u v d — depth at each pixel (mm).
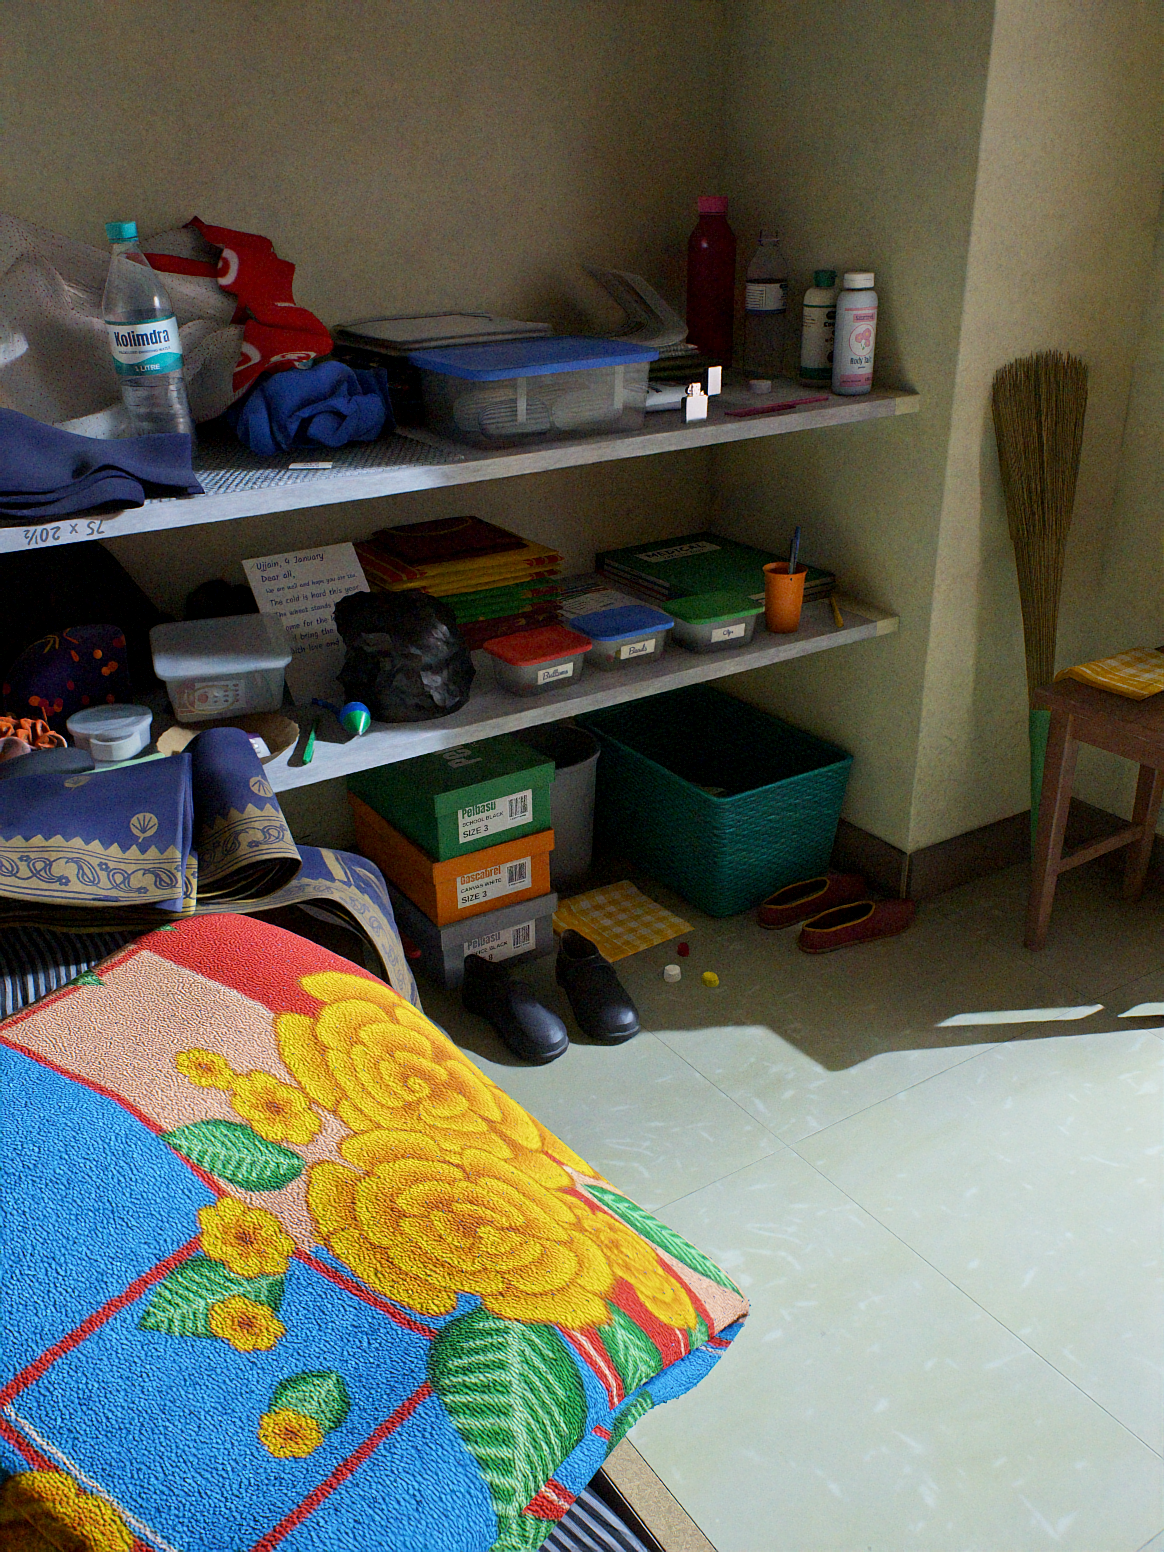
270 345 1763
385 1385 813
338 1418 797
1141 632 2365
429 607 1879
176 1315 868
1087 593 2400
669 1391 922
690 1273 974
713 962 2259
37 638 1864
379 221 2079
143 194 1891
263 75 1923
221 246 1843
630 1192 1775
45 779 1472
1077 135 2014
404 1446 765
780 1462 1419
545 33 2122
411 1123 1027
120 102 1839
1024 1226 1715
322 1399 812
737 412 1990
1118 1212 1736
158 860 1391
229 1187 950
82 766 1663
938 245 2021
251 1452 781
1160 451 2256
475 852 2126
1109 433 2284
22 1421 805
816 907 2376
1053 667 2254
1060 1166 1812
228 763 1488
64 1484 769
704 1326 924
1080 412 2180
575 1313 852
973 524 2181
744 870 2355
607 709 2616
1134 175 2106
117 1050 1054
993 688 2350
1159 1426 1456
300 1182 962
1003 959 2257
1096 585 2406
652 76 2243
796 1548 1336
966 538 2183
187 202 1925
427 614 1859
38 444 1570
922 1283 1632
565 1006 2151
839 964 2249
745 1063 2015
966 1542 1341
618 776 2499
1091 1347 1548
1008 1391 1496
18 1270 880
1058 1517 1364
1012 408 2094
